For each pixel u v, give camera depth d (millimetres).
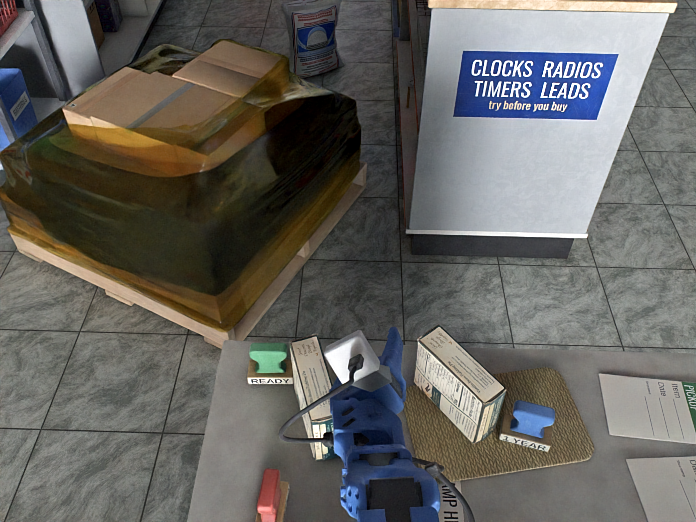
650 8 1559
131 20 3185
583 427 750
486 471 712
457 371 697
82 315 2033
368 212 2381
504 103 1761
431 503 413
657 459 725
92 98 1810
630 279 2160
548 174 1935
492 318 2039
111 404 1813
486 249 2201
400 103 2635
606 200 2440
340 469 716
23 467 1681
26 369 1891
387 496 412
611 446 738
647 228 2334
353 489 423
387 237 2290
